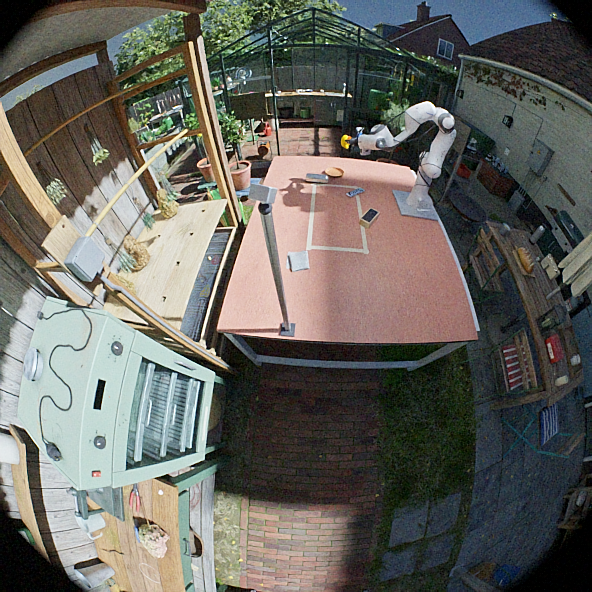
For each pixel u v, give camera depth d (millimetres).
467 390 1368
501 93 2040
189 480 649
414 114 823
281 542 782
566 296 1593
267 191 333
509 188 2843
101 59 357
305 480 1116
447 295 968
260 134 4351
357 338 877
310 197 1412
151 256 999
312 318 935
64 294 553
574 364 611
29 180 146
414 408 1359
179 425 902
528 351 776
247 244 1186
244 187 2730
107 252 855
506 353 1051
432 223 1271
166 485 487
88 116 489
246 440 1294
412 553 563
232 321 935
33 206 175
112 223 867
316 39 12476
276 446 1272
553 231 1585
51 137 333
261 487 1081
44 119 250
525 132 1901
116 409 395
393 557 580
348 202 1377
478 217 1990
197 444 825
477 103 2968
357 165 1686
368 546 706
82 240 293
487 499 693
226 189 1205
